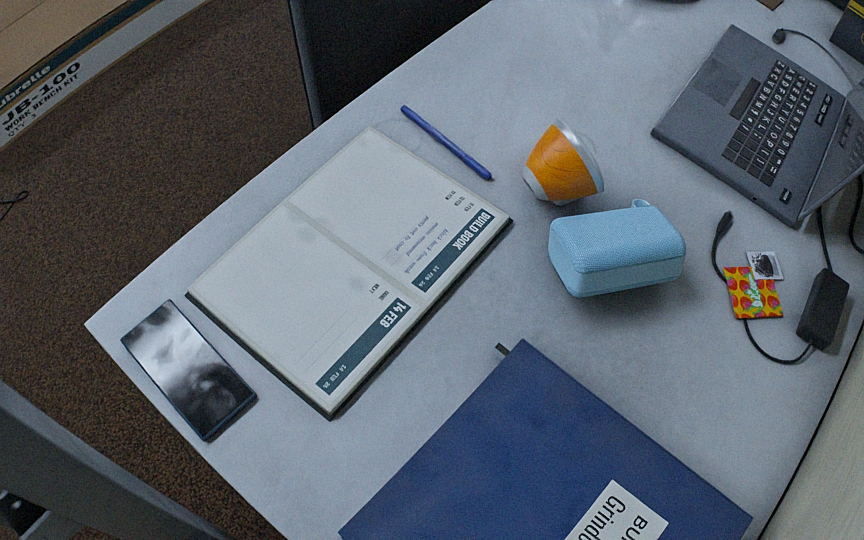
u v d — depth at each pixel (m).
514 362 0.631
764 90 0.892
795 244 0.773
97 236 1.606
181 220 1.640
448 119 0.847
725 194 0.807
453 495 0.564
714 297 0.729
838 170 0.722
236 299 0.690
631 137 0.847
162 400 0.643
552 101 0.872
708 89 0.883
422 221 0.749
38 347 1.439
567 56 0.921
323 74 0.944
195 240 0.741
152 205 1.660
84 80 1.863
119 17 1.822
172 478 1.309
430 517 0.553
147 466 1.318
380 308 0.692
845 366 0.699
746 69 0.915
